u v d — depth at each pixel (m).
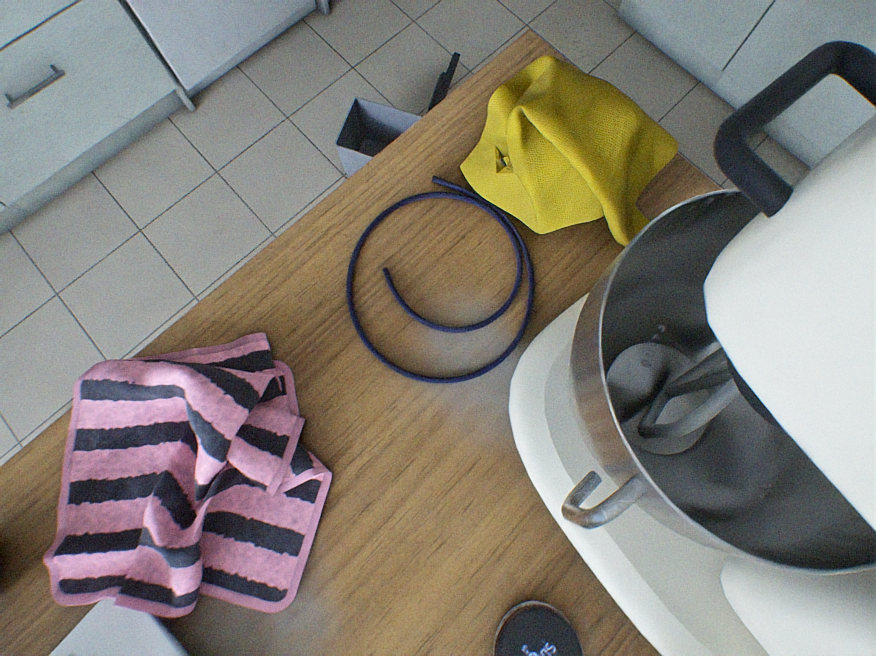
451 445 0.414
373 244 0.465
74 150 1.360
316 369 0.431
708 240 0.326
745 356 0.181
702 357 0.382
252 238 1.456
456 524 0.397
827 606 0.270
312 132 1.564
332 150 1.546
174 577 0.360
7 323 1.370
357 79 1.625
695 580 0.356
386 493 0.403
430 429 0.418
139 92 1.380
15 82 1.144
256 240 1.455
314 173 1.522
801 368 0.158
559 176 0.414
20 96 1.144
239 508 0.395
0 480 0.400
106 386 0.403
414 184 0.484
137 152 1.532
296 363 0.432
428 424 0.419
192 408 0.379
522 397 0.396
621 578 0.358
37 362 1.341
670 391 0.353
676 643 0.347
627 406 0.380
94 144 1.390
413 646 0.372
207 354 0.429
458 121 0.506
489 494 0.404
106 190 1.492
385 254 0.463
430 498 0.402
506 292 0.454
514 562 0.390
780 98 0.163
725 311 0.181
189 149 1.538
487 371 0.428
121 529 0.389
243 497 0.397
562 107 0.402
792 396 0.169
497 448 0.414
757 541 0.276
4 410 1.303
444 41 1.676
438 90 1.149
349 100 1.601
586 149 0.400
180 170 1.516
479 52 1.665
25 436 1.285
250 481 0.401
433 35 1.682
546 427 0.385
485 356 0.437
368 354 0.435
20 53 1.111
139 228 1.459
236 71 1.625
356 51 1.657
